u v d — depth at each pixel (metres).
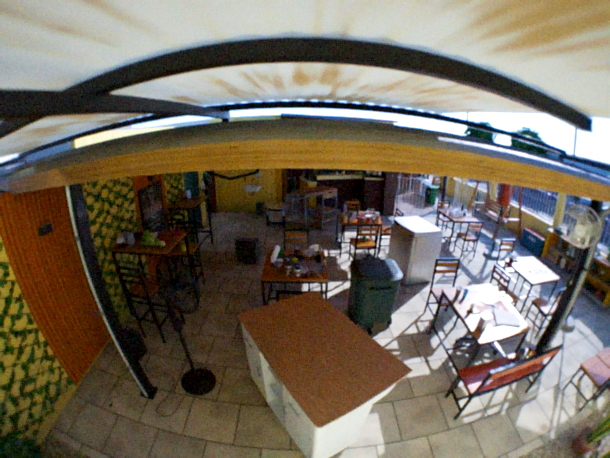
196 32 0.308
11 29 0.103
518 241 5.986
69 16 0.139
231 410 2.105
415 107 1.269
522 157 1.016
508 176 1.239
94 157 1.013
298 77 0.745
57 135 1.087
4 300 1.139
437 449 1.558
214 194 7.786
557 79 0.263
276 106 1.293
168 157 1.222
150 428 1.700
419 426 1.850
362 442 1.778
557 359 2.082
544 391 1.735
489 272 4.516
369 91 0.907
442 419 1.866
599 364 1.356
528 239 5.420
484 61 0.326
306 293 2.548
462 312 2.413
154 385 2.222
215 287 4.213
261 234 6.414
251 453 1.666
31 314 1.442
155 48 0.336
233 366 2.679
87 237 1.489
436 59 0.352
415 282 4.274
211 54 0.354
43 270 1.670
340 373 1.616
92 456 1.181
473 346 2.758
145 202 3.805
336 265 5.007
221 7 0.239
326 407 1.351
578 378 1.661
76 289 2.168
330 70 0.629
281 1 0.239
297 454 1.685
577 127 0.380
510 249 3.936
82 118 0.841
